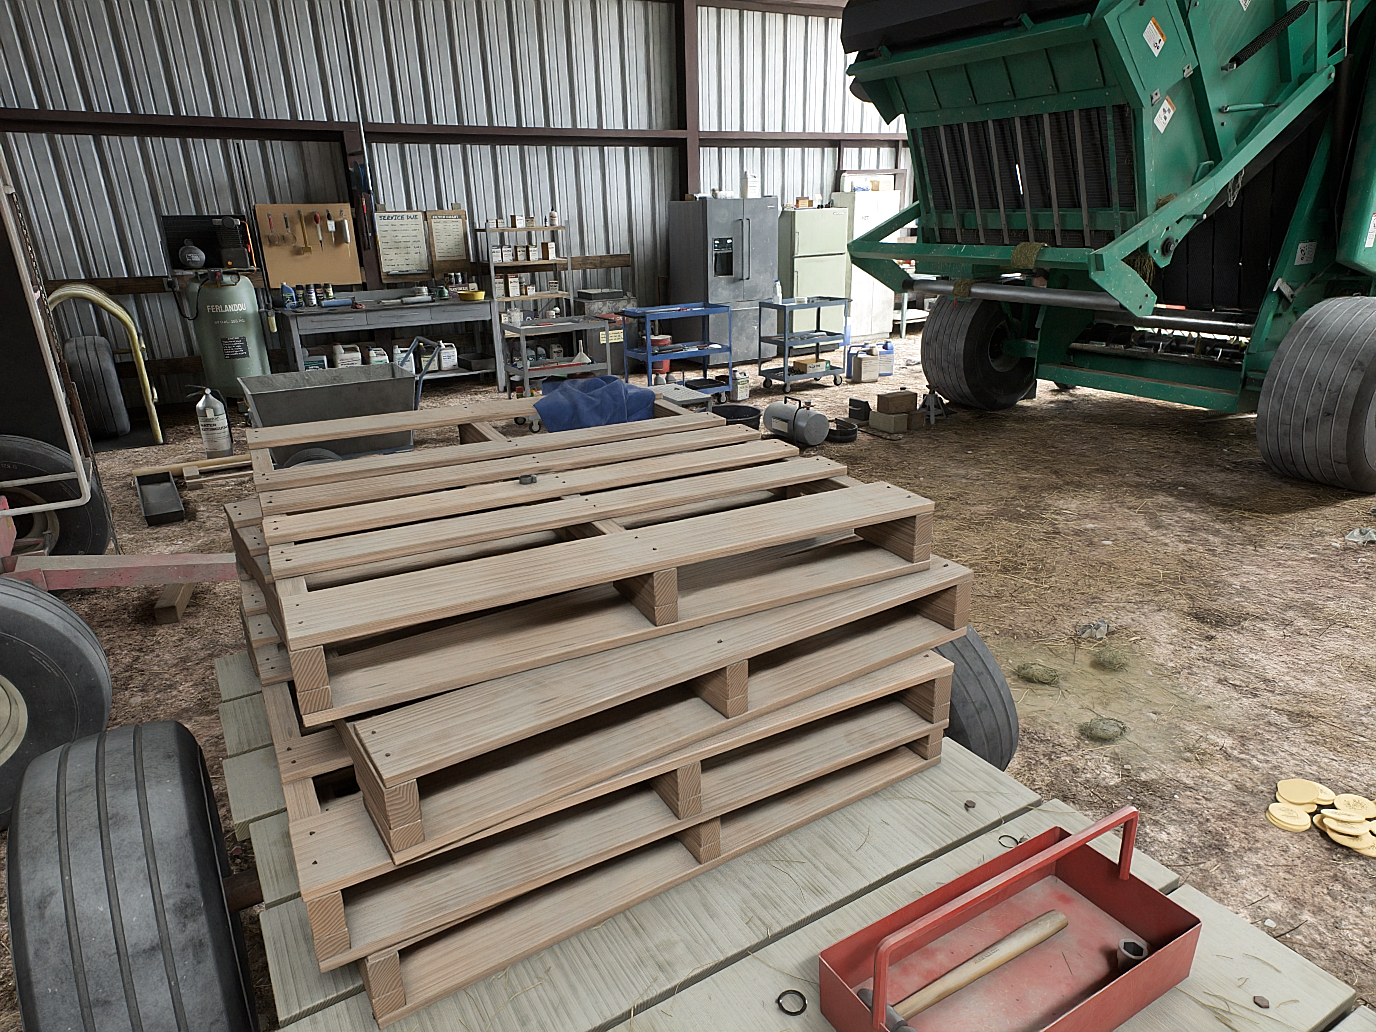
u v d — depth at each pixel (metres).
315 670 1.114
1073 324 7.357
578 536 1.588
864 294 11.321
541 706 1.165
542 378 9.250
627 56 9.598
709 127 10.311
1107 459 6.267
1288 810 2.715
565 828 1.289
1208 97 4.858
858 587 1.494
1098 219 5.161
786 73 10.630
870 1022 1.060
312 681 1.116
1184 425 7.083
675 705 1.358
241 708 1.894
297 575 1.315
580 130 9.349
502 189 9.304
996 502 5.463
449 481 1.702
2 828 2.764
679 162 10.225
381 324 8.237
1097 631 3.787
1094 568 4.485
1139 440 6.711
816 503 1.520
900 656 1.503
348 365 8.413
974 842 1.453
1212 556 4.599
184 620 4.163
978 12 4.722
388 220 8.622
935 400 7.357
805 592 1.443
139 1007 1.517
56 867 1.545
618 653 1.295
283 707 1.451
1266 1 4.984
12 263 4.131
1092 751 3.037
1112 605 4.086
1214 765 2.958
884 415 7.131
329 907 1.063
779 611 1.414
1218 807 2.761
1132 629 3.862
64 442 4.426
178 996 1.552
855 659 1.480
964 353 7.315
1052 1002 1.167
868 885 1.371
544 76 9.225
